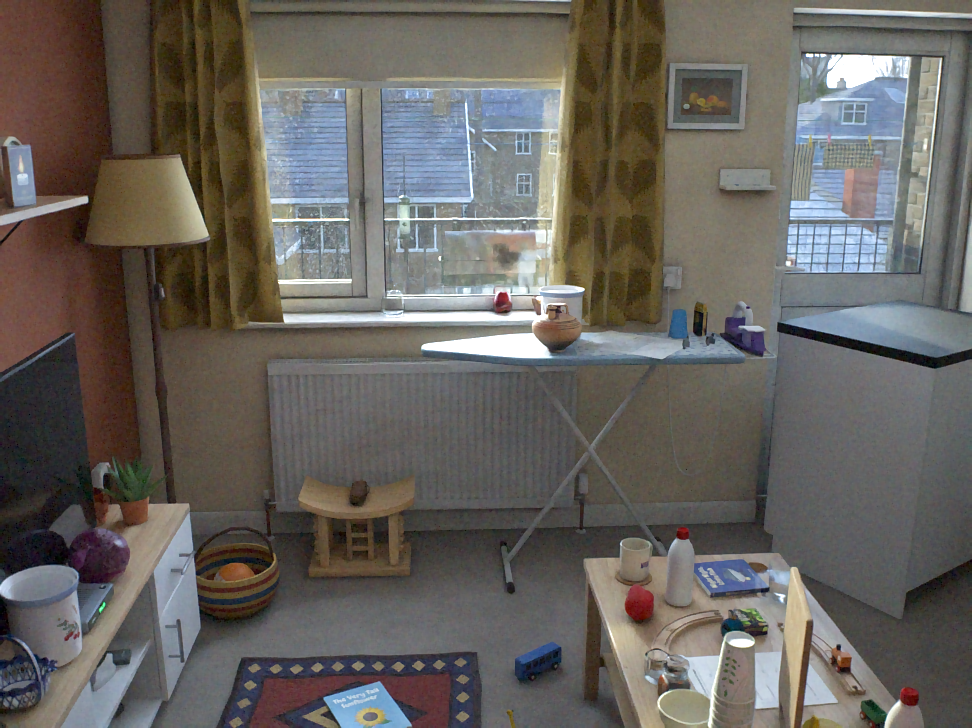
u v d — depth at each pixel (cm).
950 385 297.1
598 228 346.2
